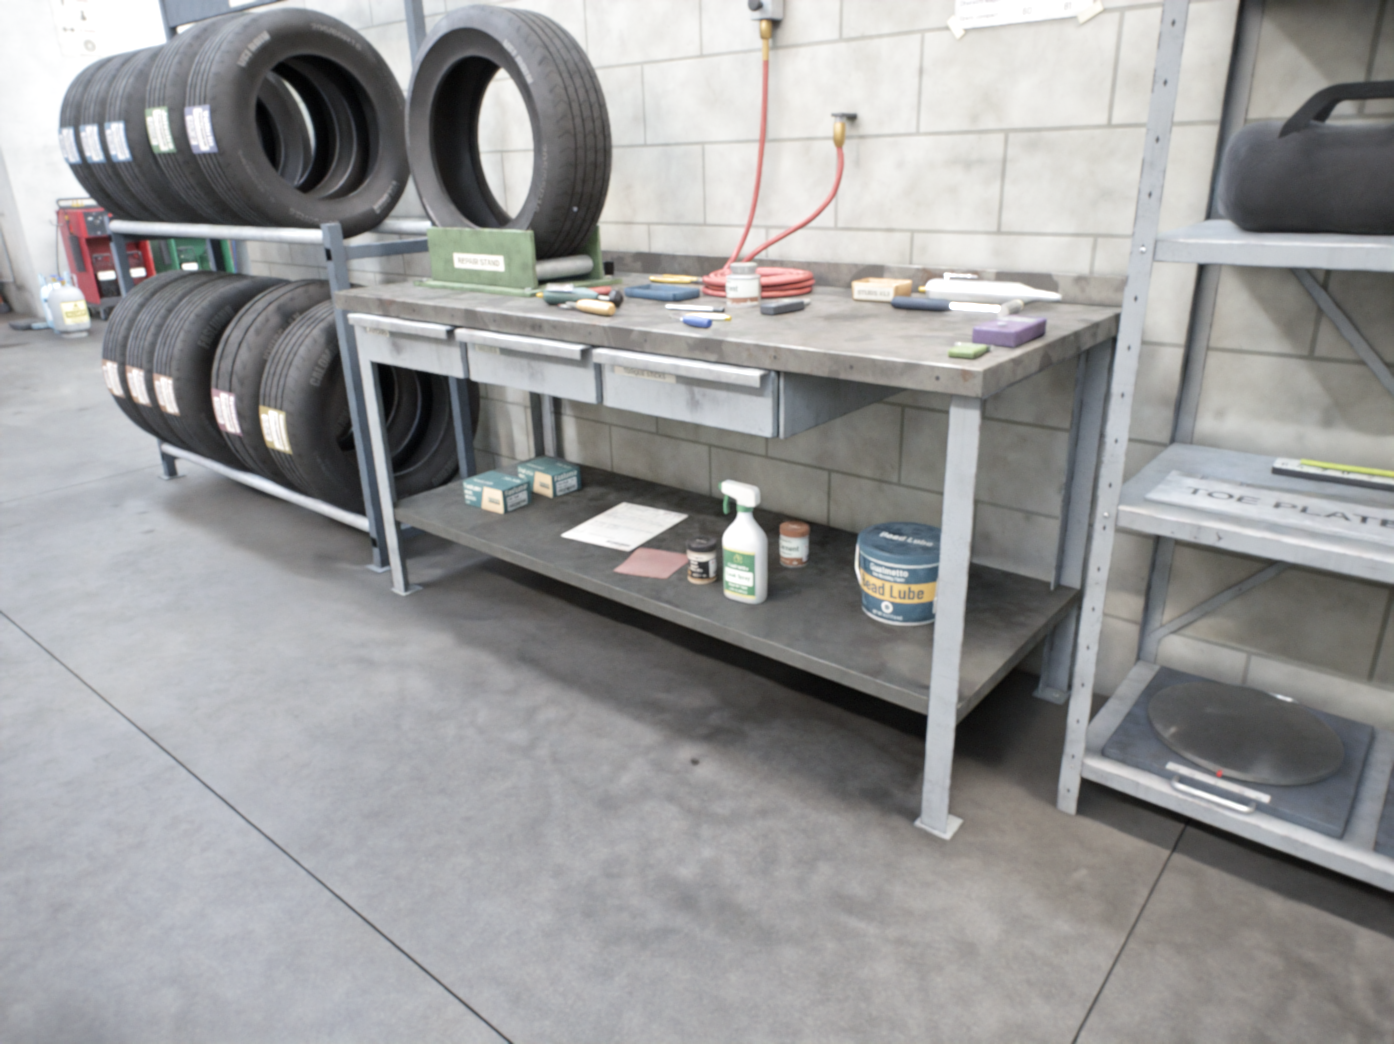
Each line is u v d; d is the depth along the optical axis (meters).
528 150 2.856
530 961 1.494
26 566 3.067
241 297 3.283
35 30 7.896
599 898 1.617
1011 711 2.121
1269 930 1.512
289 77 3.109
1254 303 1.752
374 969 1.487
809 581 2.158
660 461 2.876
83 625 2.653
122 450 4.327
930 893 1.607
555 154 2.169
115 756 2.051
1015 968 1.455
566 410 3.088
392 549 2.754
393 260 3.469
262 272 4.125
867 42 2.083
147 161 3.028
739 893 1.619
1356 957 1.457
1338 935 1.499
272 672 2.376
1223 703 1.829
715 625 1.981
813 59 2.176
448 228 2.455
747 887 1.632
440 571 2.939
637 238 2.678
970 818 1.785
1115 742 1.760
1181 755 1.703
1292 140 1.382
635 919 1.570
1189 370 1.853
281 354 2.819
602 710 2.170
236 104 2.612
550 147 2.167
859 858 1.692
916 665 1.792
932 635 1.901
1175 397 1.886
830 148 2.213
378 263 3.537
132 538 3.277
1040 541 2.159
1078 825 1.758
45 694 2.305
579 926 1.559
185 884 1.676
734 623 1.974
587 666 2.361
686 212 2.539
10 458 4.254
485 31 2.184
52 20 7.970
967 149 2.009
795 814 1.809
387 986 1.456
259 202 2.725
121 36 8.374
